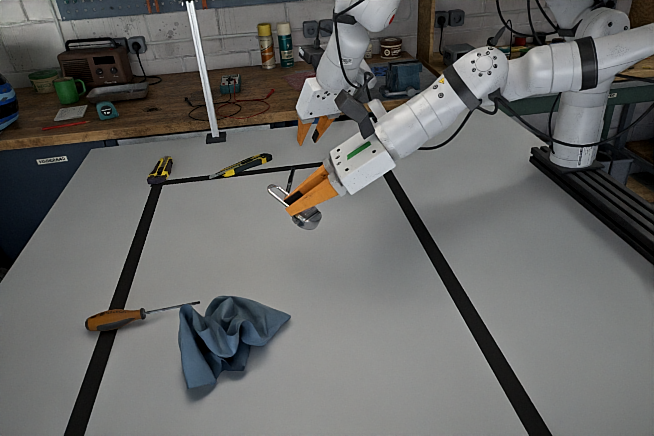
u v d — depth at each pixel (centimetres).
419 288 86.7
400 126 75.0
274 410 67.1
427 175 123.3
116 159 144.9
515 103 206.9
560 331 76.0
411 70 177.0
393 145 75.9
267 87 211.4
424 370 71.2
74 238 108.6
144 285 92.6
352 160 77.6
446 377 69.9
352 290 87.4
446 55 225.7
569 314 79.0
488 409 65.1
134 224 112.1
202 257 99.2
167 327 82.4
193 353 69.3
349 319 81.2
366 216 108.5
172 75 238.9
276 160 137.0
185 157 142.9
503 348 73.8
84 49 223.4
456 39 251.3
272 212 112.7
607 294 82.4
